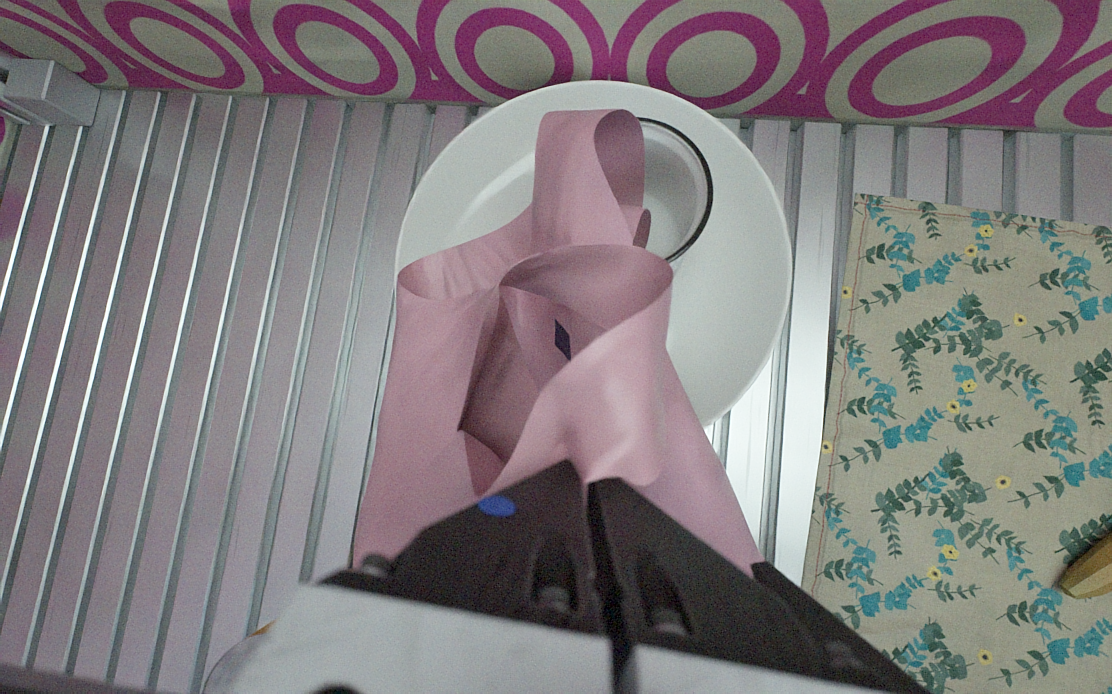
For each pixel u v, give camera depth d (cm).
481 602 6.2
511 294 26.4
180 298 35.6
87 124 38.2
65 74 36.2
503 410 22.0
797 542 28.5
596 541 9.6
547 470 11.2
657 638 6.2
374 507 20.9
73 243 37.3
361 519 21.6
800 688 5.8
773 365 31.1
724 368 28.0
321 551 31.8
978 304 29.0
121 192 37.4
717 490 22.3
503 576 6.9
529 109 30.7
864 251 30.1
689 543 9.1
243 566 32.3
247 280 35.1
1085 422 27.5
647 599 7.6
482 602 6.2
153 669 32.5
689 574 8.0
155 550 33.2
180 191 37.5
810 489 28.8
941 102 28.5
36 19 31.4
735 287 29.4
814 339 29.9
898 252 29.9
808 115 31.2
